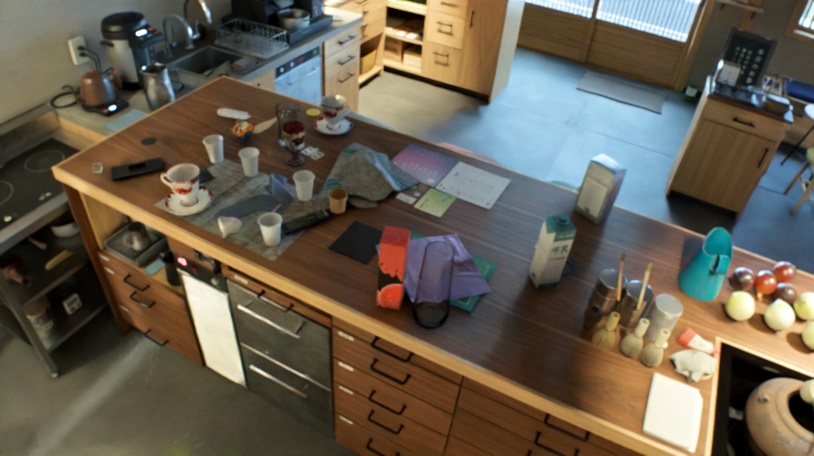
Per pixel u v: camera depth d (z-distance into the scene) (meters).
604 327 1.378
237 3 3.107
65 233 2.263
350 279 1.543
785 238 3.440
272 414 2.214
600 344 1.384
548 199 1.920
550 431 1.406
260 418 2.195
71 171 1.832
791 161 4.288
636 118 4.599
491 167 2.050
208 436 2.109
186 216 1.693
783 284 1.569
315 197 1.820
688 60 4.937
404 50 4.824
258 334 1.850
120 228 2.197
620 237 1.786
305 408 2.004
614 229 1.817
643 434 1.221
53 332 2.206
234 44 3.001
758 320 1.531
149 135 2.046
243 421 2.177
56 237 2.274
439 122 4.233
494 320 1.466
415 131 4.094
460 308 1.490
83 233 2.052
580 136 4.254
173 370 2.331
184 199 1.686
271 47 2.933
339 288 1.512
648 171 3.937
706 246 1.583
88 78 2.252
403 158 2.048
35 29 2.197
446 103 4.495
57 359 2.305
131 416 2.138
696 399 1.285
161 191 1.784
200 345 2.154
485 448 1.593
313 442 2.135
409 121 4.208
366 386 1.706
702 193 3.553
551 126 4.339
